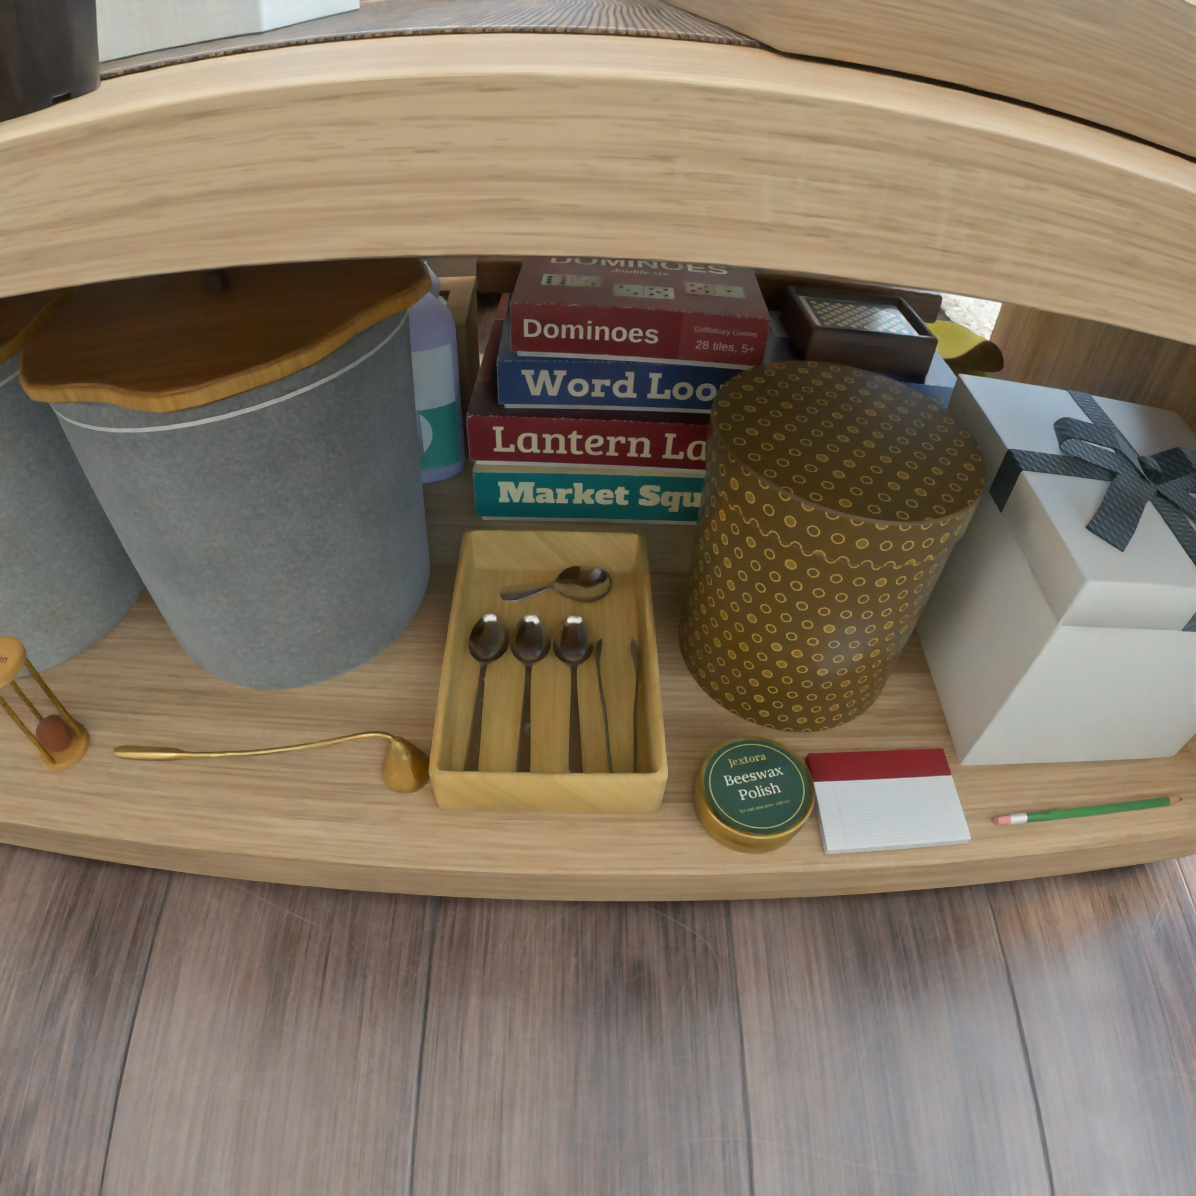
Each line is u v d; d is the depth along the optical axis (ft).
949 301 3.748
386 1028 1.318
